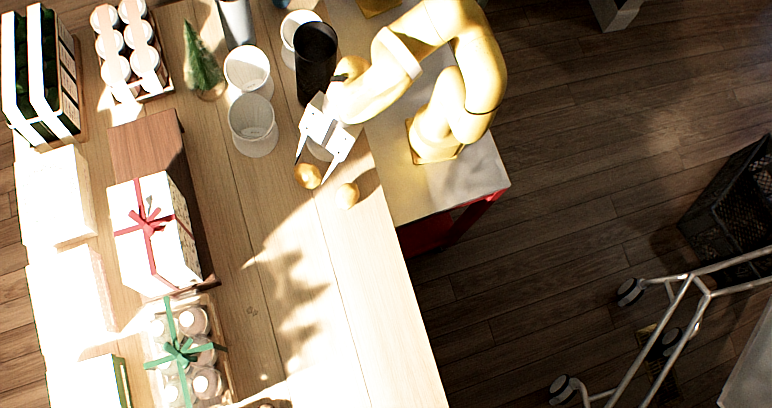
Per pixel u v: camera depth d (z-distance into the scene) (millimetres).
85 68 1172
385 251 1168
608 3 2200
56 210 1019
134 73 1114
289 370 1096
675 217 2156
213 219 1138
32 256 1078
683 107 2275
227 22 1085
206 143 1169
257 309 1112
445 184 1297
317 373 1101
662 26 2355
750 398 1067
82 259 1007
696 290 2103
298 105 1211
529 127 2151
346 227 1168
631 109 2233
